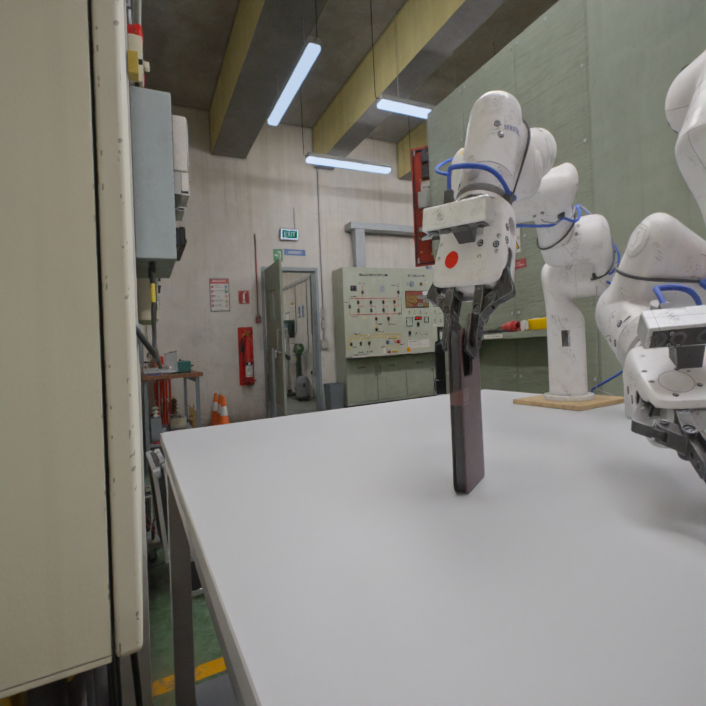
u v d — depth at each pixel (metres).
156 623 1.912
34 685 0.282
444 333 0.565
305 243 7.964
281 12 4.305
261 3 4.245
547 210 0.951
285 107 5.108
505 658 0.261
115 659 0.671
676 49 1.885
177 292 6.992
